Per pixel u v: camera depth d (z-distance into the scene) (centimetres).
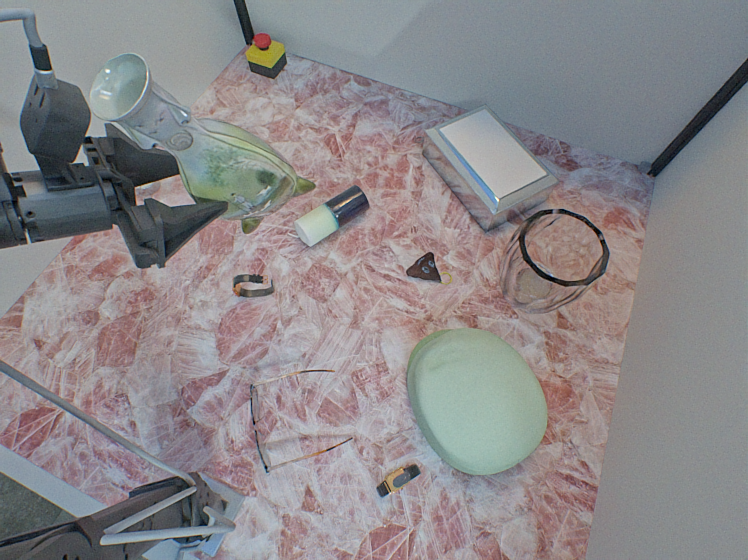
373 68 99.1
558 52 78.2
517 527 60.9
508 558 59.2
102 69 30.3
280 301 76.0
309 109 97.4
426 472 64.0
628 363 69.4
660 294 68.1
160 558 58.9
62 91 28.5
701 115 75.1
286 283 77.7
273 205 44.1
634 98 79.5
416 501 62.2
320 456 64.7
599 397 69.3
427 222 84.0
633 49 72.5
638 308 73.7
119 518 36.3
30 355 71.0
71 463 63.8
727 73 69.6
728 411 44.4
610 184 88.9
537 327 74.5
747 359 44.7
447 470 64.1
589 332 74.3
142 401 68.0
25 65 62.5
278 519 60.9
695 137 78.5
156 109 30.5
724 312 51.2
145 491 48.4
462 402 56.9
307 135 93.8
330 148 92.2
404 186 87.9
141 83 31.6
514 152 82.0
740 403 43.2
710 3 62.8
